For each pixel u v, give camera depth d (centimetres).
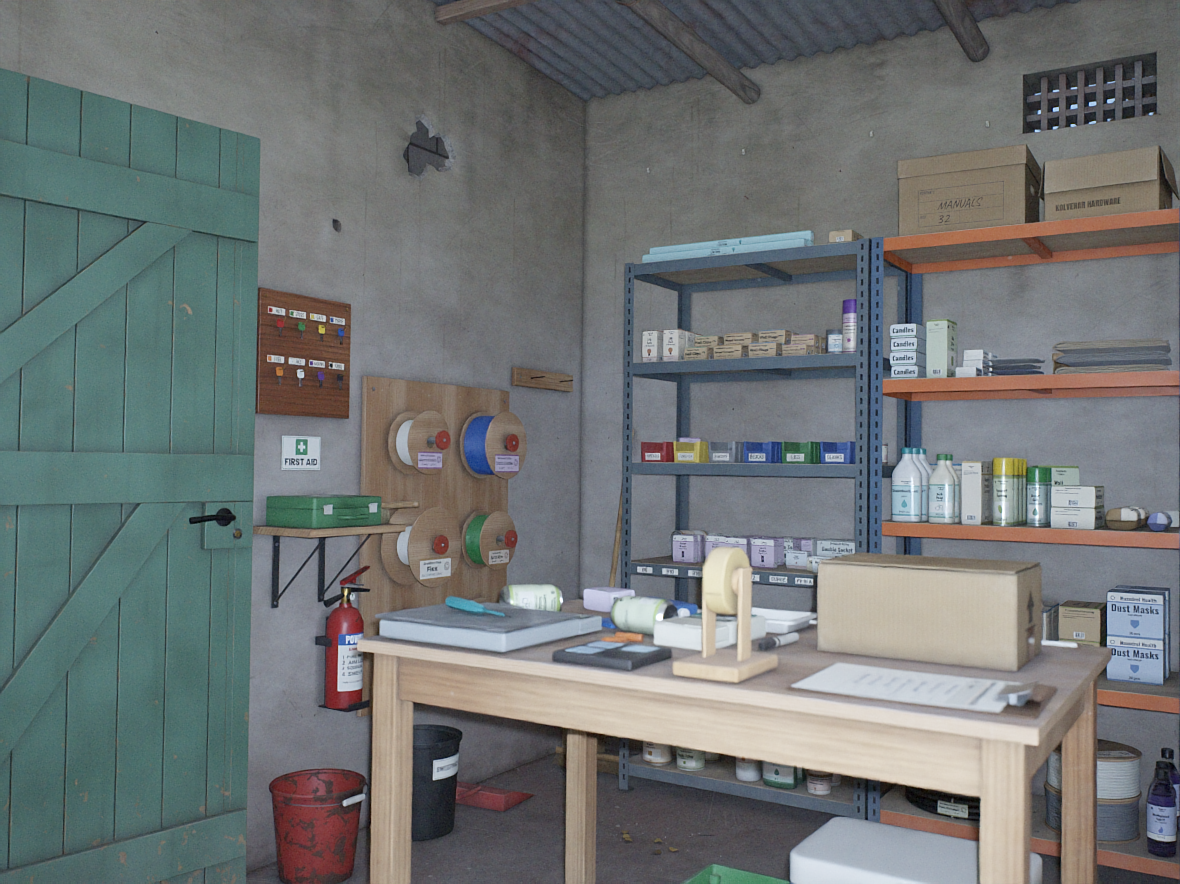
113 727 255.8
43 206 244.2
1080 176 318.0
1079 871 181.8
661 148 437.1
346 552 338.4
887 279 386.5
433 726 356.4
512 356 412.9
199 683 272.7
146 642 262.1
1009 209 328.8
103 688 254.0
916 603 171.1
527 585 213.1
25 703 238.5
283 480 316.8
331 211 333.3
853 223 393.5
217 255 277.7
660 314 435.3
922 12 366.1
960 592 167.5
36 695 240.3
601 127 452.9
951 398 372.3
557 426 439.0
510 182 411.9
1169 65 340.3
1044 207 324.9
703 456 380.4
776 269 392.0
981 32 361.2
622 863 316.0
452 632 177.2
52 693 245.1
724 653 163.3
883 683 151.2
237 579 281.1
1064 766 183.5
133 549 257.5
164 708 265.8
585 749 234.7
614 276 447.4
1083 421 350.9
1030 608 172.1
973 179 334.5
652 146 439.4
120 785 257.0
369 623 343.6
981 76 370.8
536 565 426.0
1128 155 311.4
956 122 374.9
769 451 363.2
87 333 251.6
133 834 259.4
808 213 402.9
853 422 391.5
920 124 381.5
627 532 388.1
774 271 390.4
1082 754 182.1
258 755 308.7
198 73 292.1
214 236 276.7
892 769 139.2
